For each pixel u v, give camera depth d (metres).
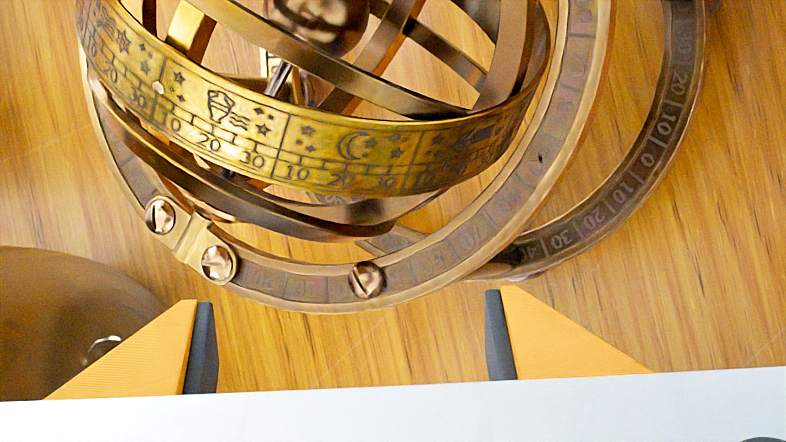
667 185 0.321
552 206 0.335
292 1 0.252
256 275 0.271
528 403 0.106
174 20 0.224
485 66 0.342
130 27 0.228
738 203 0.314
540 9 0.270
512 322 0.162
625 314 0.327
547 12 0.333
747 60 0.311
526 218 0.243
